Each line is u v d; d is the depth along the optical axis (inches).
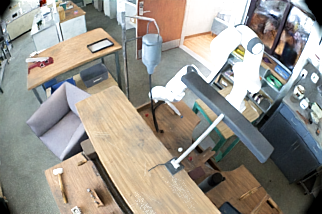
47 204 55.82
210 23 155.88
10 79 107.84
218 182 26.52
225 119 21.52
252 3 68.84
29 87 56.12
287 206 58.20
